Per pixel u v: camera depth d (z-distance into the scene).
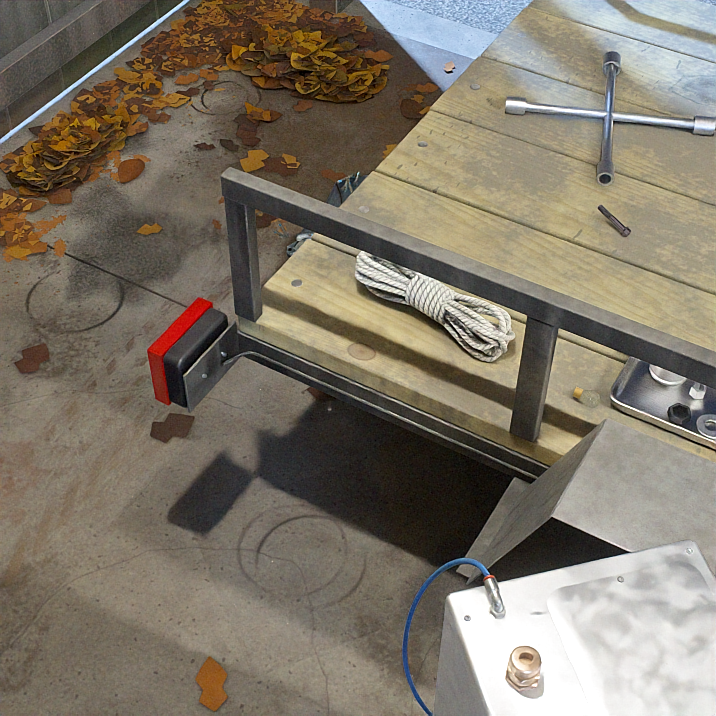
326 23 3.200
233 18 3.214
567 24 2.296
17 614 1.943
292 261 1.818
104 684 1.858
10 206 2.656
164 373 1.698
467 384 1.644
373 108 2.936
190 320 1.720
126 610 1.950
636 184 1.954
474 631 0.989
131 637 1.916
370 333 1.712
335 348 1.691
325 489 2.124
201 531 2.059
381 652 1.900
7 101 2.721
